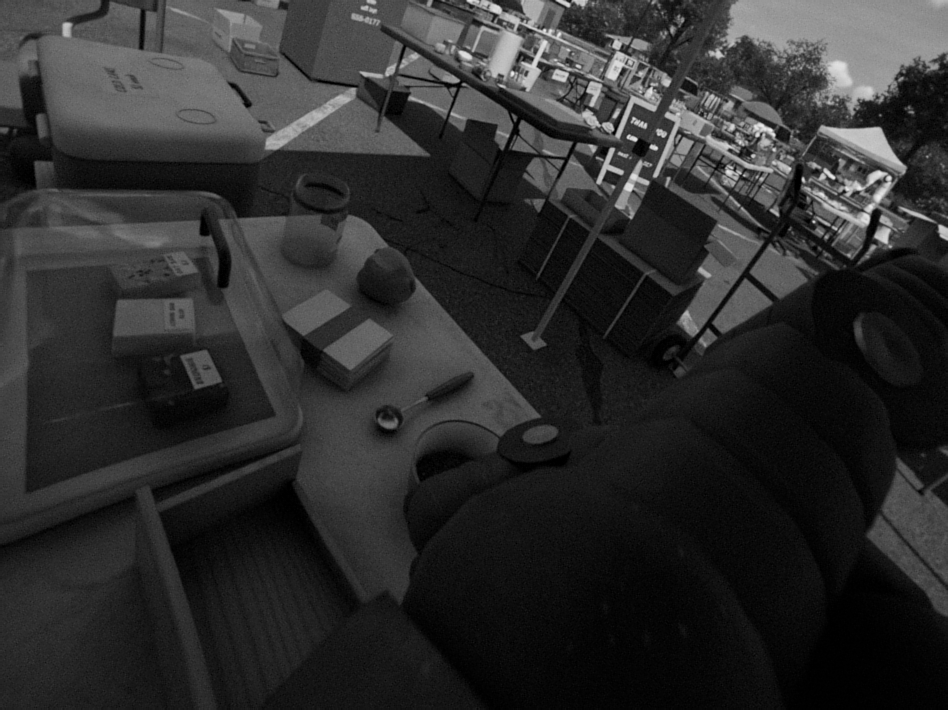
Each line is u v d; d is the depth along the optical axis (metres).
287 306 0.628
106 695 0.280
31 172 1.563
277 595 0.342
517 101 2.551
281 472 0.384
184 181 0.900
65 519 0.330
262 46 3.801
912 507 2.076
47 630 0.292
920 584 1.671
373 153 3.121
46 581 0.308
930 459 2.559
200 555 0.343
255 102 3.081
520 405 0.649
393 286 0.680
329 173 2.632
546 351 2.037
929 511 2.104
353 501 0.440
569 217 2.365
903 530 1.902
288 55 4.176
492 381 0.669
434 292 2.081
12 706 0.269
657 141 4.637
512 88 2.885
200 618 0.314
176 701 0.253
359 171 2.807
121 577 0.321
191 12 4.410
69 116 0.749
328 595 0.356
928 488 2.175
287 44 4.182
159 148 0.831
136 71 1.000
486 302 2.175
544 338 2.113
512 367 1.860
